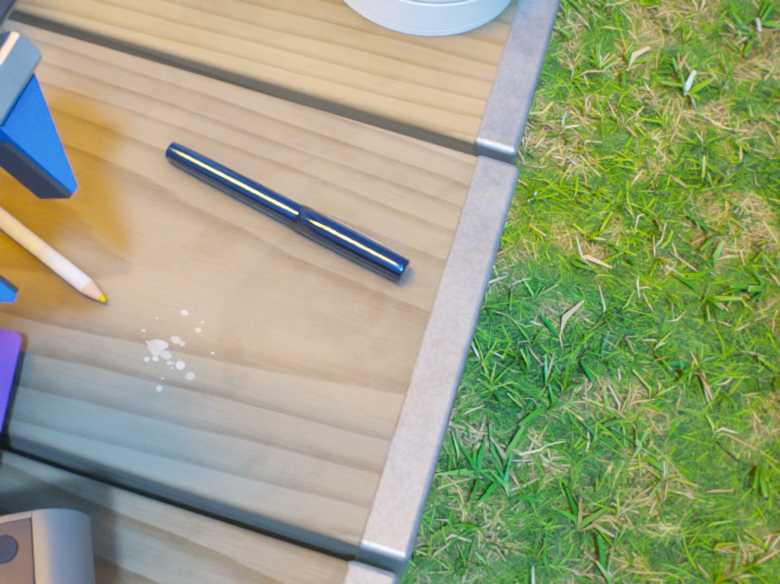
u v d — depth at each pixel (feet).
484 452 4.614
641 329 4.935
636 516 4.555
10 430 1.923
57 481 1.888
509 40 2.396
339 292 2.097
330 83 2.305
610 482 4.609
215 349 2.022
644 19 5.726
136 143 2.197
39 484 1.883
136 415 1.954
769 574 4.498
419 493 1.938
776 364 4.923
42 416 1.936
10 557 1.469
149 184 2.159
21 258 2.064
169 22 2.335
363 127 2.264
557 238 5.098
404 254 2.145
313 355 2.036
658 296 5.016
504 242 5.062
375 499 1.927
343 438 1.972
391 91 2.310
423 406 2.009
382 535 1.899
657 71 5.583
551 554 4.452
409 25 2.357
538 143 5.319
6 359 1.897
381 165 2.229
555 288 4.983
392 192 2.203
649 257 5.101
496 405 4.711
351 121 2.269
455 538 4.432
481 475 4.570
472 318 2.096
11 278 2.045
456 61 2.361
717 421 4.775
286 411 1.984
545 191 5.203
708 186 5.306
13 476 1.884
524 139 5.321
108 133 2.201
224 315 2.054
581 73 5.526
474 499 4.522
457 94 2.323
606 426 4.716
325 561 1.874
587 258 5.028
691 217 5.170
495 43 2.392
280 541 1.885
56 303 2.032
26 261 2.063
